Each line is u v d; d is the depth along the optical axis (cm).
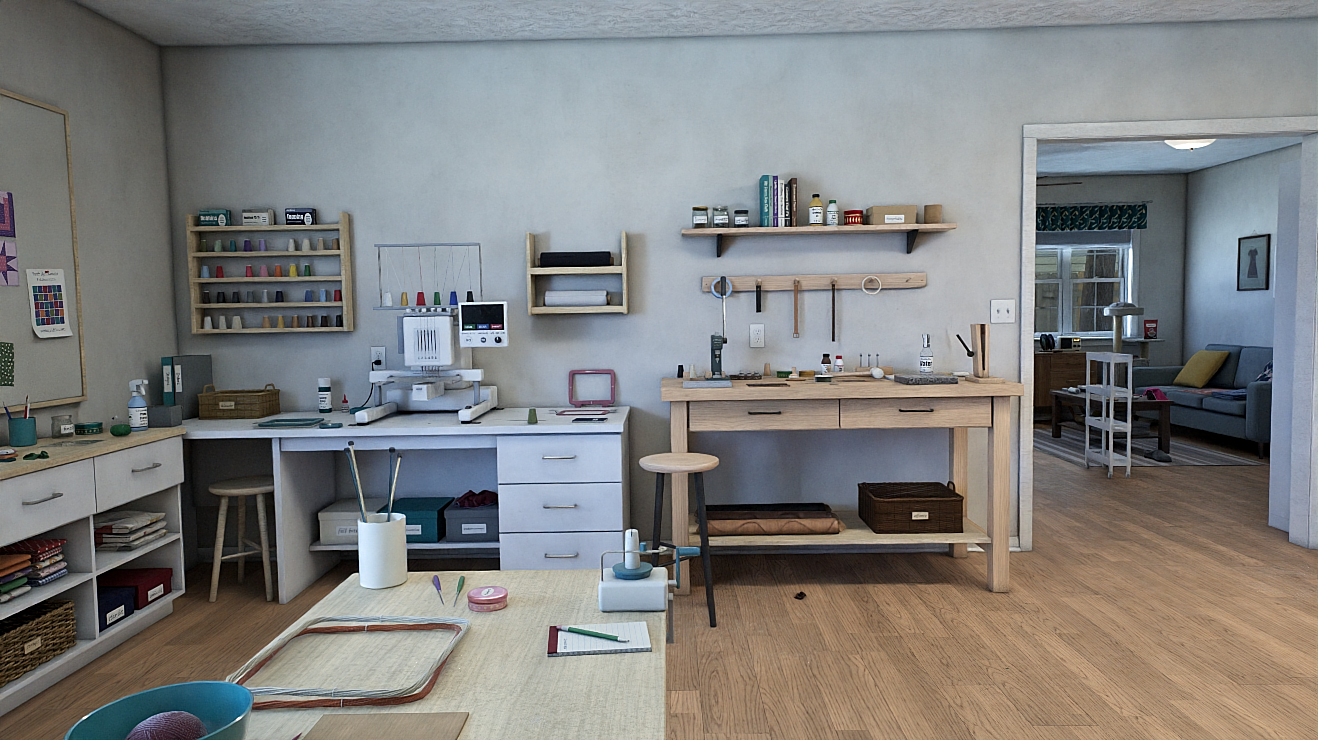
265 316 426.9
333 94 424.3
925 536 375.6
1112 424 603.4
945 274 425.4
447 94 423.4
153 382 412.7
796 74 420.2
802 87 420.6
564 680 115.1
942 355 428.1
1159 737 246.4
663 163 424.0
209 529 439.6
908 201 423.4
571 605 144.4
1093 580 385.2
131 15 381.3
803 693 276.3
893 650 309.7
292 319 426.4
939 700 270.3
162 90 425.1
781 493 433.9
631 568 143.1
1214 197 858.7
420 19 389.3
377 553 154.4
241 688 97.5
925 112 420.5
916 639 319.6
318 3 368.3
